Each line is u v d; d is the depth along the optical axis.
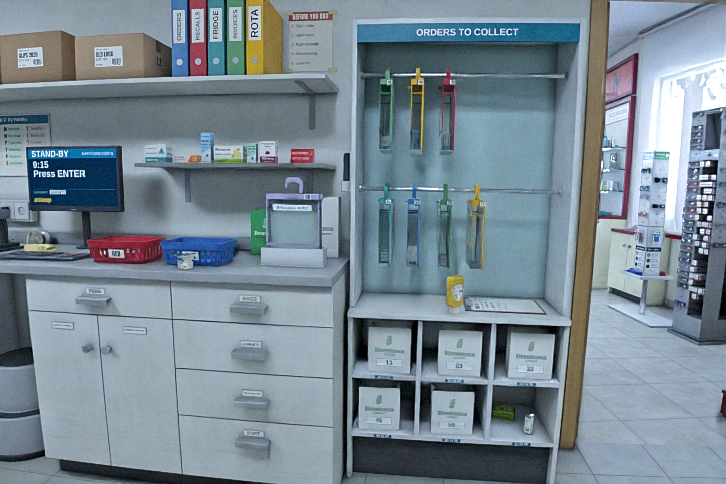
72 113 2.212
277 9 2.045
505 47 1.950
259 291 1.641
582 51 1.661
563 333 1.774
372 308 1.878
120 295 1.702
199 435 1.746
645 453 2.118
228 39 1.797
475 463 1.923
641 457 2.086
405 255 2.116
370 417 1.927
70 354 1.760
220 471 1.758
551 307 1.924
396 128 2.044
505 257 2.070
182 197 2.209
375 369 1.899
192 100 2.141
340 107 2.075
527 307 1.901
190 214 2.217
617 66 5.705
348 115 2.076
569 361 2.111
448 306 1.924
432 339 2.166
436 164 2.047
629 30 4.985
